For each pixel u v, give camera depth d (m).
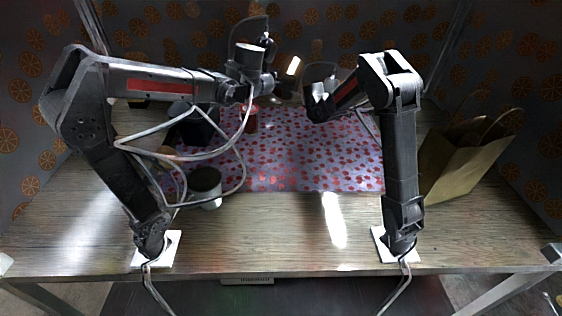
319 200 0.729
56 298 0.745
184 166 0.818
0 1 0.633
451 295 1.263
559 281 1.323
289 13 0.949
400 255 0.598
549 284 1.311
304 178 0.789
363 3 0.934
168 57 1.046
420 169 0.677
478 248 0.629
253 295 1.036
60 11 0.815
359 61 0.508
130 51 1.025
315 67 1.092
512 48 0.776
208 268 0.581
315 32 0.997
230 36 0.546
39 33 0.740
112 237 0.633
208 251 0.610
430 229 0.666
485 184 0.786
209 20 0.957
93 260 0.589
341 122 1.016
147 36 0.989
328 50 1.045
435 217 0.693
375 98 0.494
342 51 1.049
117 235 0.637
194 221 0.670
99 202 0.710
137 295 1.028
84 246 0.614
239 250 0.614
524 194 0.742
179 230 0.637
